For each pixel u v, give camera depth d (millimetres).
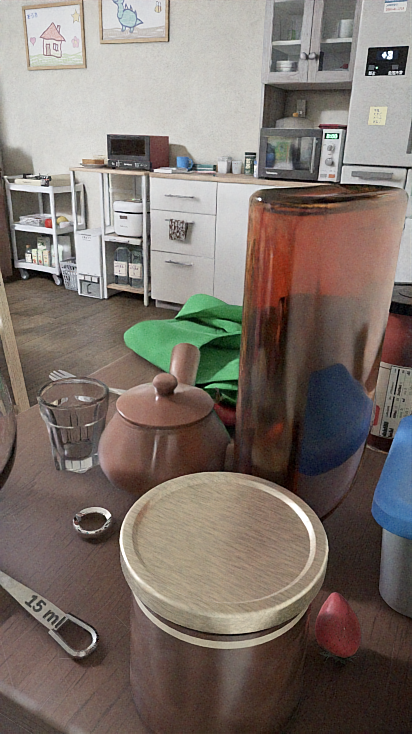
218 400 457
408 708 238
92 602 286
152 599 187
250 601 184
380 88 2332
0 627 270
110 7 3515
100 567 310
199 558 204
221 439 359
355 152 2465
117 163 3454
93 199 4097
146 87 3595
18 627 271
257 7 3116
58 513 353
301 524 224
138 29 3479
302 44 2726
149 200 3654
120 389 513
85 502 364
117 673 249
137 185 3816
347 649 245
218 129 3466
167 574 196
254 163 3151
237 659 192
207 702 200
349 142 2462
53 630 262
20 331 3142
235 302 3323
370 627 277
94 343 2997
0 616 276
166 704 208
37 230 3972
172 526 220
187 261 3381
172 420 337
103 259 3692
